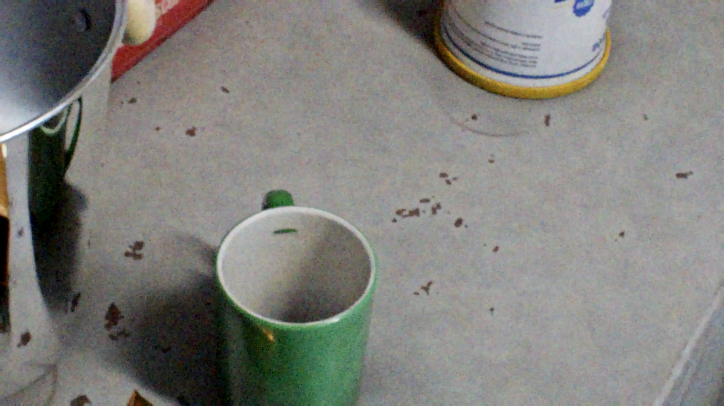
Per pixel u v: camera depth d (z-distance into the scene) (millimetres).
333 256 801
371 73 1004
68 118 680
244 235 781
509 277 892
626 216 932
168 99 974
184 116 964
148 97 974
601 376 847
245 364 764
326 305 828
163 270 877
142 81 983
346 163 946
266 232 791
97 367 827
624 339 866
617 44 1043
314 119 971
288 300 832
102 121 731
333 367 764
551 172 954
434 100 991
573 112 993
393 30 1036
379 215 918
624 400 837
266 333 738
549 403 832
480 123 979
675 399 1221
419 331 860
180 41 1012
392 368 841
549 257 905
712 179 960
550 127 982
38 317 772
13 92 841
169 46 1008
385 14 1047
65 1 782
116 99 970
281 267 813
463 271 893
